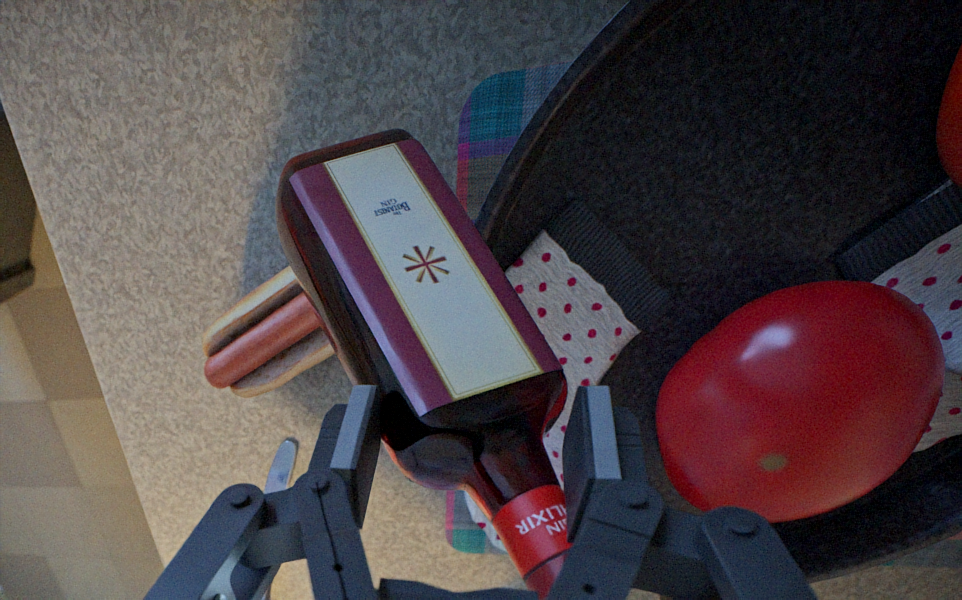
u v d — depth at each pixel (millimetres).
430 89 251
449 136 260
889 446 231
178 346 352
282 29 250
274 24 249
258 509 132
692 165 244
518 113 248
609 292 274
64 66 276
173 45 262
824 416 229
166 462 409
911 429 228
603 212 261
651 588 125
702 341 261
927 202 229
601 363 294
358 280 168
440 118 257
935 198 228
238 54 259
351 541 115
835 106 224
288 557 144
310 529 126
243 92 267
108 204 310
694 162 243
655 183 250
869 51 213
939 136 205
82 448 1519
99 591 1869
